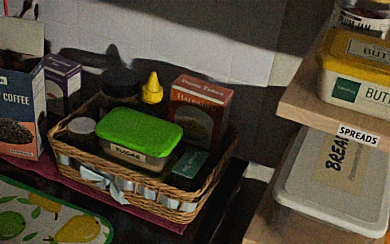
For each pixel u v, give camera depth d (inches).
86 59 37.55
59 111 34.75
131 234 29.39
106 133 29.48
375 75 18.64
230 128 34.16
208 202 32.38
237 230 40.98
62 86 33.36
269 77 32.56
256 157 36.34
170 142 29.53
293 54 31.07
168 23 33.12
